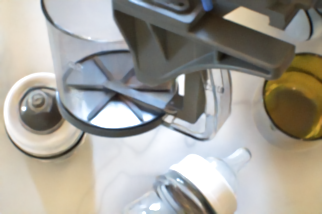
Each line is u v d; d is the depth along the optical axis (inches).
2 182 30.70
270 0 16.30
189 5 17.18
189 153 31.19
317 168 31.27
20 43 31.73
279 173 31.18
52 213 30.56
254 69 16.77
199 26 17.13
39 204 30.60
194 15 16.97
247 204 30.91
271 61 16.40
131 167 31.00
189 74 20.76
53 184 30.76
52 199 30.65
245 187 31.03
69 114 22.16
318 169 31.27
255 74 16.74
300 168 31.25
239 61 17.15
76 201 30.68
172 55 18.91
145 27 18.74
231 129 31.43
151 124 21.95
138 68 19.94
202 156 31.19
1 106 31.24
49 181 30.78
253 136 31.41
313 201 31.03
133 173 30.96
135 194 30.81
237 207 29.27
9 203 30.56
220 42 16.79
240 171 31.13
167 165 31.07
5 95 31.33
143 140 31.21
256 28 32.23
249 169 31.16
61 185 30.77
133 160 31.05
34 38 31.79
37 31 31.85
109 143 31.14
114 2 17.62
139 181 30.91
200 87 21.01
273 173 31.17
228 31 17.01
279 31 32.24
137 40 19.23
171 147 31.20
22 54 31.66
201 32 17.00
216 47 16.81
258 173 31.15
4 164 30.83
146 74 19.95
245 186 31.03
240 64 17.04
